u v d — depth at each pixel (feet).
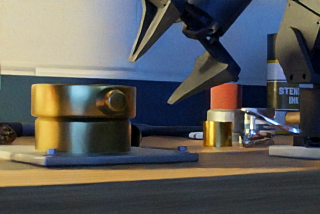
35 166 1.754
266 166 1.876
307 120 2.221
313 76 2.160
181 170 1.720
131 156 1.883
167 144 2.983
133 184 1.475
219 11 2.586
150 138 3.561
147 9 2.566
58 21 3.922
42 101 1.961
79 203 1.399
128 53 4.196
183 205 1.551
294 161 2.072
